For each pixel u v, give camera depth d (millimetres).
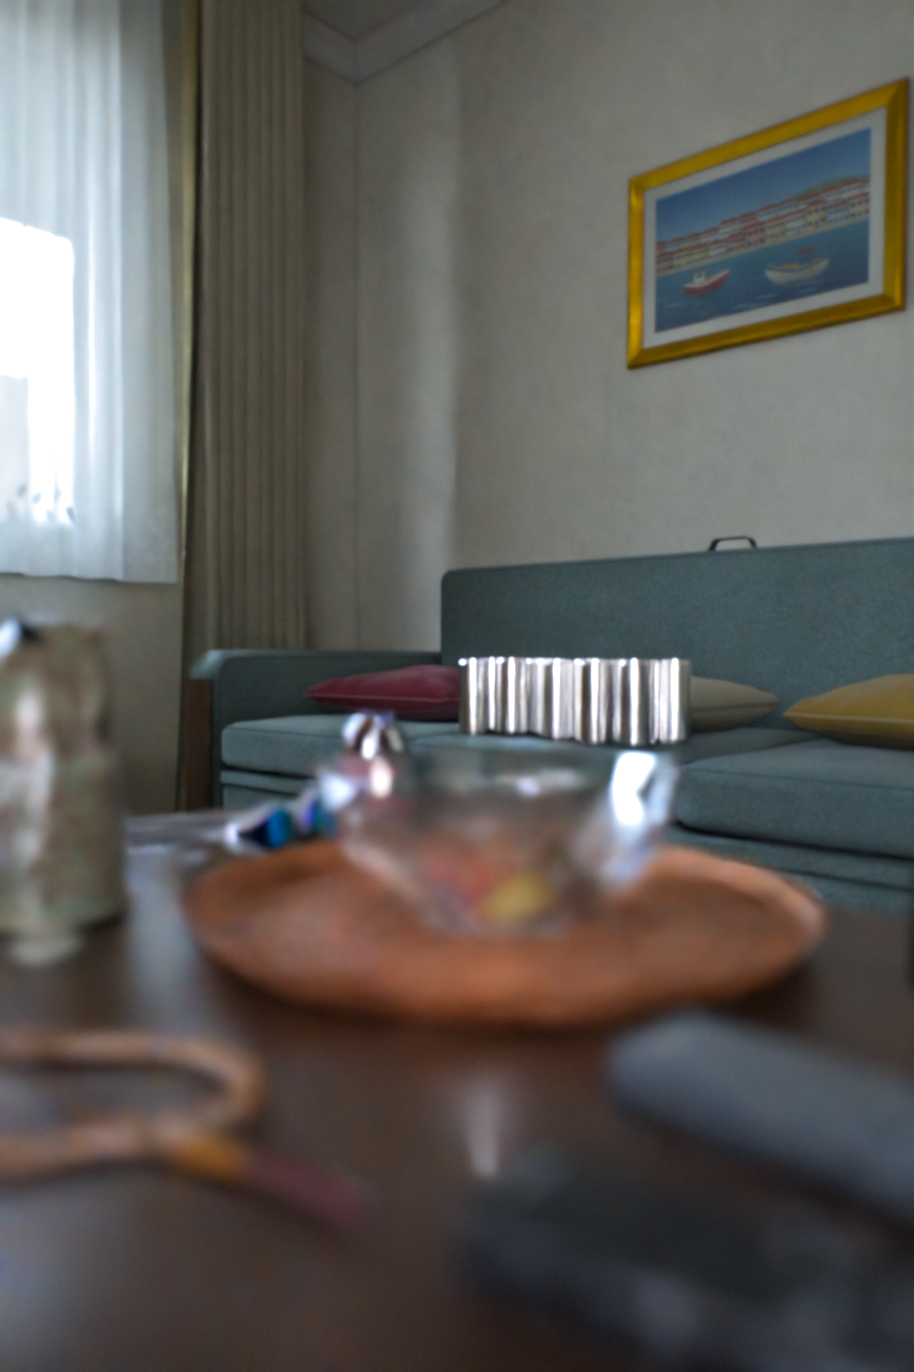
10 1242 264
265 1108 342
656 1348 215
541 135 2822
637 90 2612
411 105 3158
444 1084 361
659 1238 231
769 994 458
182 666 2579
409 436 3190
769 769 1452
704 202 2479
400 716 2281
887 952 524
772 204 2362
